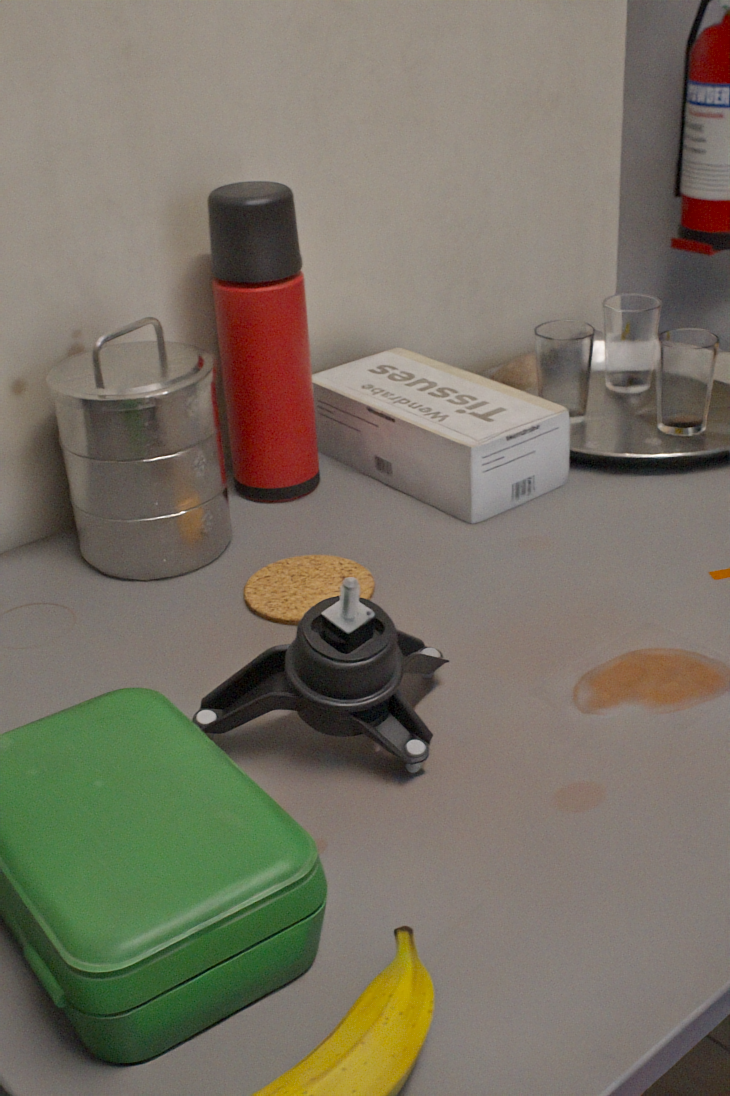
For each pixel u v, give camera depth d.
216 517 1.039
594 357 1.393
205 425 1.001
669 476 1.156
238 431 1.119
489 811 0.770
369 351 1.290
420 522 1.099
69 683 0.909
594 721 0.843
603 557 1.033
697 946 0.670
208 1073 0.614
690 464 1.172
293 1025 0.636
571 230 1.429
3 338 1.025
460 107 1.261
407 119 1.222
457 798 0.781
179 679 0.907
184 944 0.599
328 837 0.756
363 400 1.155
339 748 0.830
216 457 1.025
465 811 0.771
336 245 1.217
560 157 1.378
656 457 1.139
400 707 0.798
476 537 1.071
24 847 0.647
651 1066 0.616
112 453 0.975
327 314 1.238
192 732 0.728
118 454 0.975
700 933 0.677
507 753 0.817
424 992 0.616
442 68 1.229
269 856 0.634
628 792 0.779
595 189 1.433
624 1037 0.621
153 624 0.973
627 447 1.212
